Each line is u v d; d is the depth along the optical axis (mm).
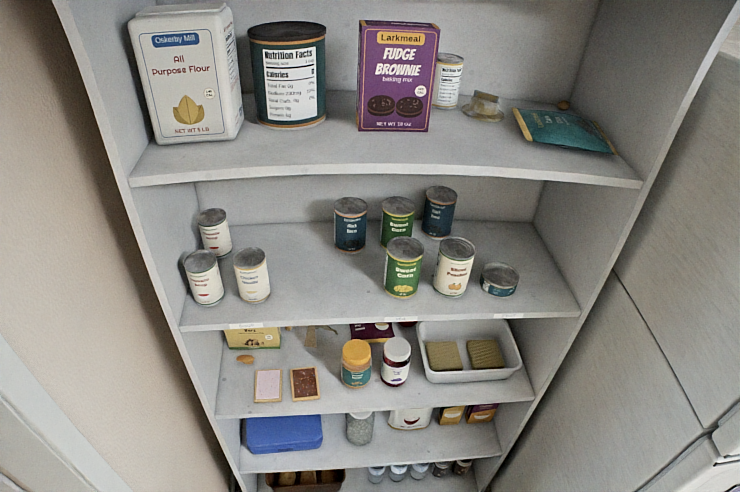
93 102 534
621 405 960
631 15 681
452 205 1056
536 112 793
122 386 869
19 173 522
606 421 1022
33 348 565
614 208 831
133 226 704
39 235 577
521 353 1352
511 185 1114
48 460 613
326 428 1567
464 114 836
